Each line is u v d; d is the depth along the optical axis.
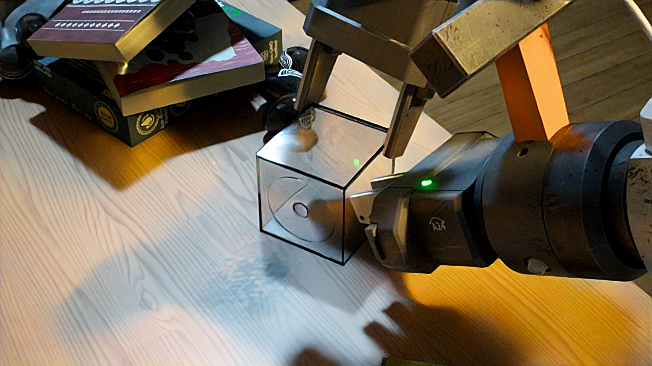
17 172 0.819
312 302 0.704
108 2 0.852
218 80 0.844
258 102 0.899
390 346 0.673
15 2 0.996
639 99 2.403
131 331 0.682
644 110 0.484
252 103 0.898
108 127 0.856
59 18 0.870
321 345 0.673
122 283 0.719
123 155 0.837
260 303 0.703
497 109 2.368
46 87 0.901
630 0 0.504
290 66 0.895
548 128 0.535
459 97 2.407
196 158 0.834
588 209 0.502
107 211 0.781
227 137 0.857
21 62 0.898
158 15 0.806
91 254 0.742
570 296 0.710
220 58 0.855
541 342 0.676
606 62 2.533
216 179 0.812
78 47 0.817
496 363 0.661
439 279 0.723
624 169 0.501
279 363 0.661
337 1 0.716
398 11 0.689
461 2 2.423
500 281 0.721
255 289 0.714
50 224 0.768
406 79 0.690
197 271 0.728
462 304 0.703
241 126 0.870
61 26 0.852
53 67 0.879
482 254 0.575
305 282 0.720
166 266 0.732
